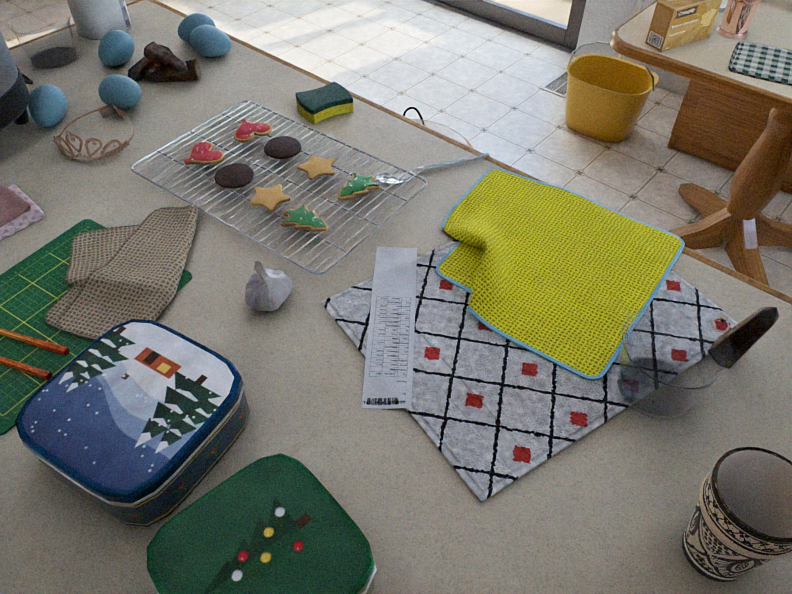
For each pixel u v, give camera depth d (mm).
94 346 718
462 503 670
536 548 638
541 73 3104
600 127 2674
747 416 741
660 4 1631
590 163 2615
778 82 1575
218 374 693
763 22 1800
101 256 909
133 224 964
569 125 2774
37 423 651
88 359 706
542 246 922
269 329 827
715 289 876
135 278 864
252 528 584
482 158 1079
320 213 953
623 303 848
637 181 2536
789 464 564
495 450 706
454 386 763
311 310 849
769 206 2434
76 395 674
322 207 991
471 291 862
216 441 678
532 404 746
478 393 757
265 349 805
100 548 638
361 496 675
